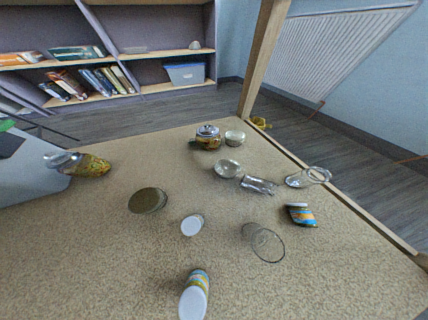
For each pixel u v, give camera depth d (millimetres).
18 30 904
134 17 1018
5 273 289
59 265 296
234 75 1794
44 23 912
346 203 400
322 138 893
